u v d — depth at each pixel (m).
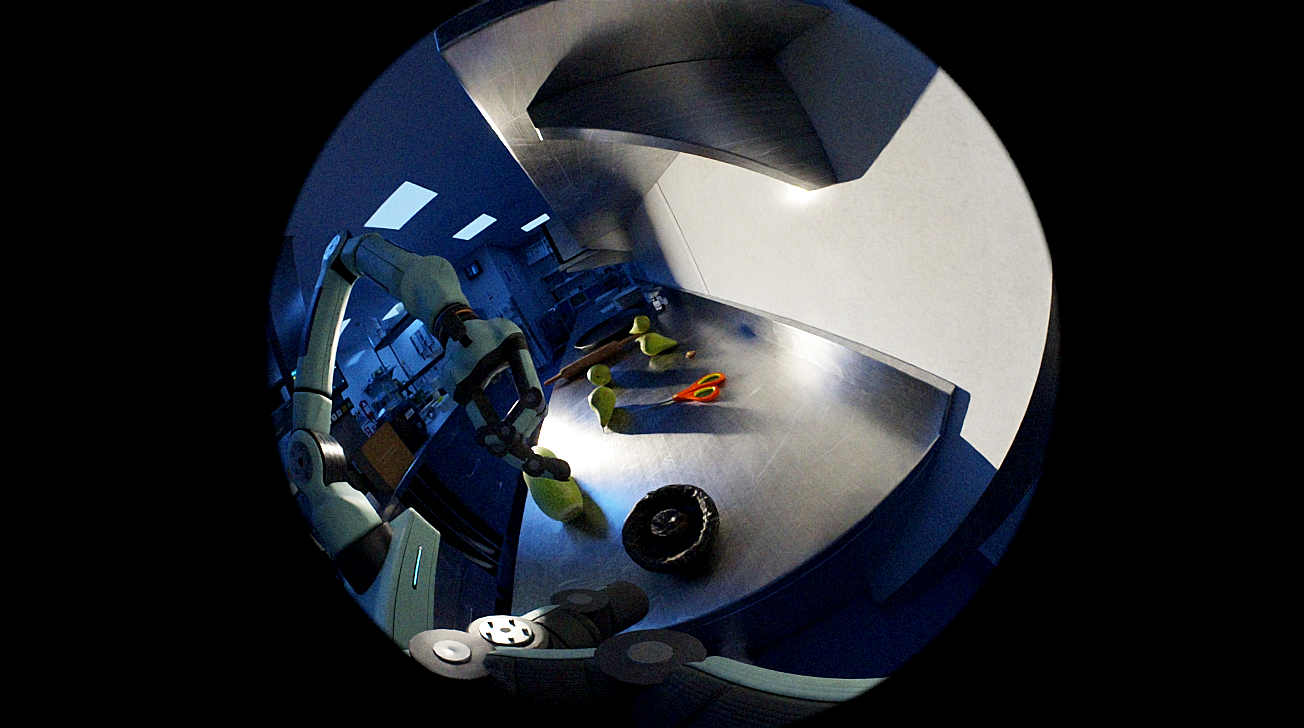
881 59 0.067
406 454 0.910
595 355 0.898
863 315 0.283
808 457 0.280
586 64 0.115
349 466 0.649
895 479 0.191
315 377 0.184
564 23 0.063
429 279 0.257
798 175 0.202
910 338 0.220
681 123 0.169
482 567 0.990
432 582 0.199
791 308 0.442
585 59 0.108
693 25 0.094
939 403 0.184
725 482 0.308
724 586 0.190
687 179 0.520
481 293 4.204
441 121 0.869
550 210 4.488
